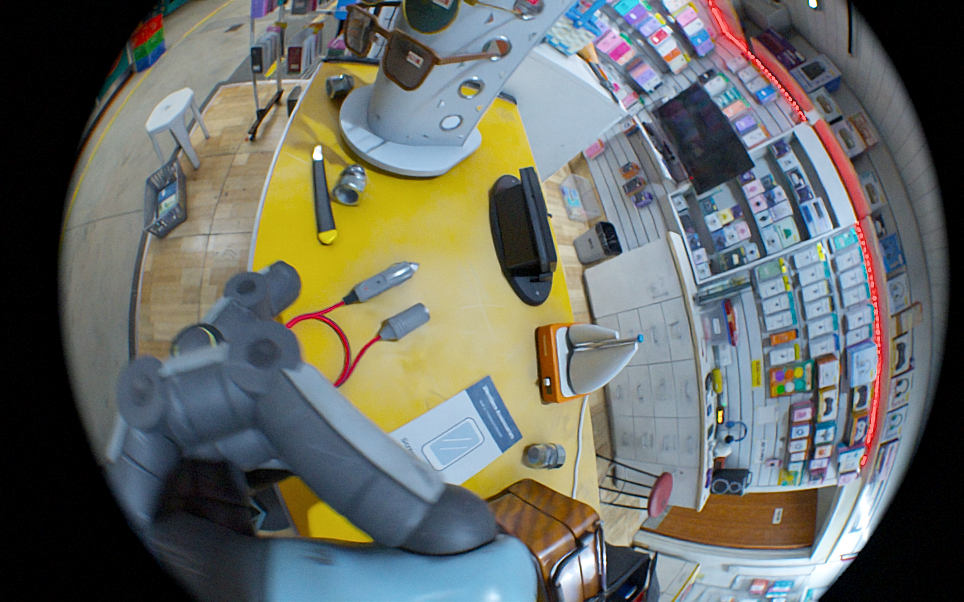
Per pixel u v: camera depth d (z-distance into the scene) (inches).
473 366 11.34
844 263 20.08
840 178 18.50
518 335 13.11
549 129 25.02
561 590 4.37
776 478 27.02
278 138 40.73
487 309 12.59
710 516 50.87
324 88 10.47
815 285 28.05
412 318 9.55
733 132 38.81
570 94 20.14
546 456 10.41
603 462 65.48
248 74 34.35
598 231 74.36
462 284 12.26
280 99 41.52
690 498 40.28
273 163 8.24
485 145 16.01
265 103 38.64
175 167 21.15
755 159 39.60
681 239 58.14
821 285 26.52
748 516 37.12
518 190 13.56
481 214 14.08
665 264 55.65
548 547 5.52
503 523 7.14
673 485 45.98
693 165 50.55
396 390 9.24
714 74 40.46
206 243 27.74
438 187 13.07
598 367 10.95
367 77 12.38
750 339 44.80
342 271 9.38
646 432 57.11
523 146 18.22
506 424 11.19
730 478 36.51
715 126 42.59
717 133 42.66
